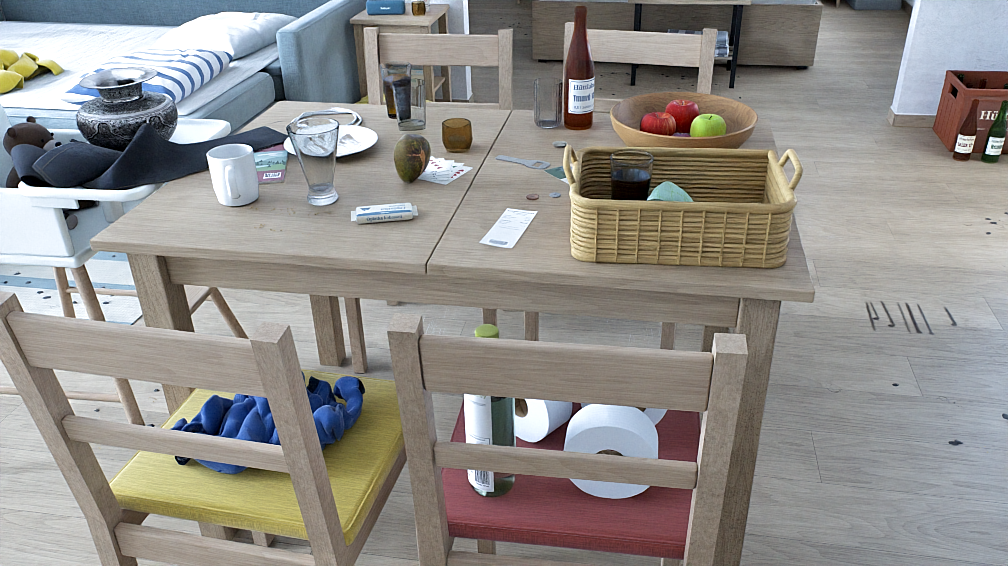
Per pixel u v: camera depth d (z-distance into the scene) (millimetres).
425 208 1552
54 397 1164
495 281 1413
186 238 1462
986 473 1992
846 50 5334
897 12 6222
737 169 1494
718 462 1038
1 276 2933
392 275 1445
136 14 4497
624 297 1383
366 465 1363
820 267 2879
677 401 993
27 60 3462
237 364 1016
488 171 1704
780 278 1297
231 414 1406
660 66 5117
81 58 3733
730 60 4972
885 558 1776
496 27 6114
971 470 2002
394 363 1018
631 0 4548
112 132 1741
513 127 1935
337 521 1203
